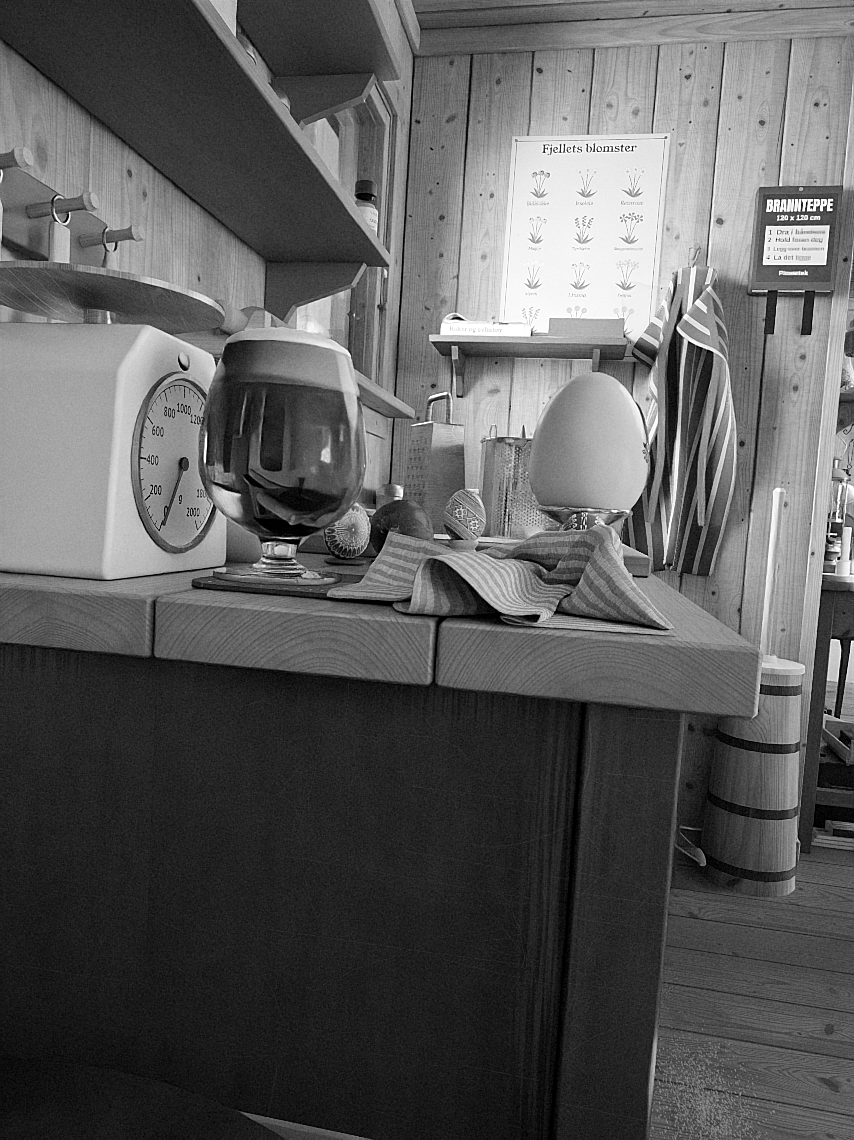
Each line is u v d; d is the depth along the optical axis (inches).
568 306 85.35
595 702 15.22
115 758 18.61
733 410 80.01
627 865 15.99
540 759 16.72
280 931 18.07
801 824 85.74
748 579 83.50
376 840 17.51
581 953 16.27
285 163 37.08
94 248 33.23
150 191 38.42
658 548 84.90
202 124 33.73
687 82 81.90
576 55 83.81
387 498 64.48
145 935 18.73
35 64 29.78
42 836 19.10
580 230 84.68
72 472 19.15
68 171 32.48
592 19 82.63
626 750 15.87
